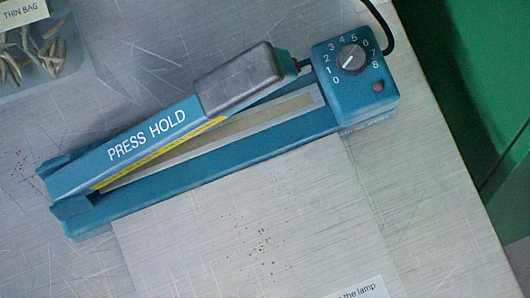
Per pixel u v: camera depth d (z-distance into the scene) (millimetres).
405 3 1421
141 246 1179
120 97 1266
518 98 1119
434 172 1239
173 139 1102
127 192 1194
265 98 1212
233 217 1183
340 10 1281
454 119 1404
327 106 1208
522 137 1162
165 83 1268
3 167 1253
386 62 1267
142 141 1113
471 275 1215
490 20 1110
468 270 1216
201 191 1190
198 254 1176
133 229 1183
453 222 1227
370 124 1229
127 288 1221
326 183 1188
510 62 1099
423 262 1219
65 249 1232
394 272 1167
